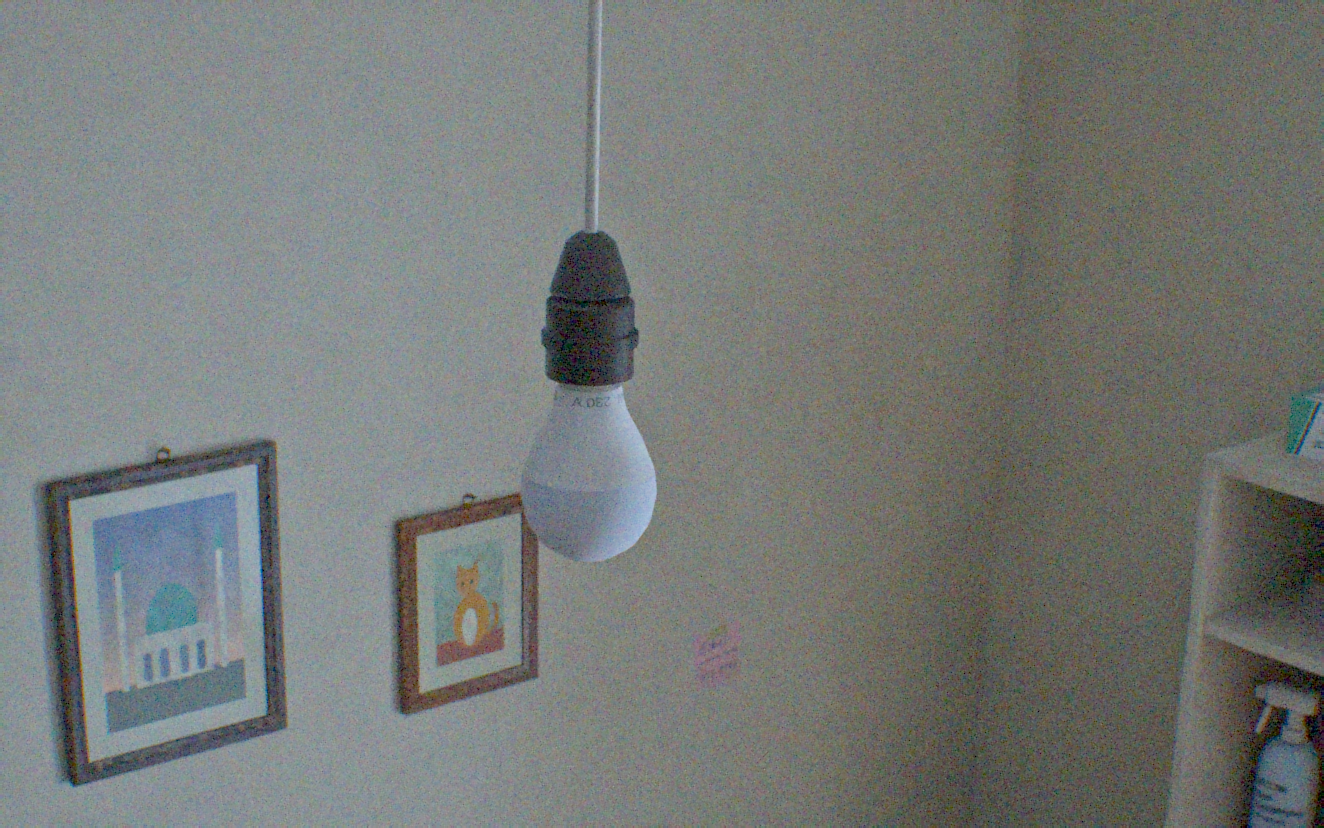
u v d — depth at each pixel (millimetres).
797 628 3244
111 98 2308
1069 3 3194
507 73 2655
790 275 3064
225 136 2413
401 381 2655
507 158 2685
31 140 2256
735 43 2894
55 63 2254
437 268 2653
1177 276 3117
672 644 3074
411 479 2699
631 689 3040
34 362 2318
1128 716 3329
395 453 2674
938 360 3321
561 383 910
